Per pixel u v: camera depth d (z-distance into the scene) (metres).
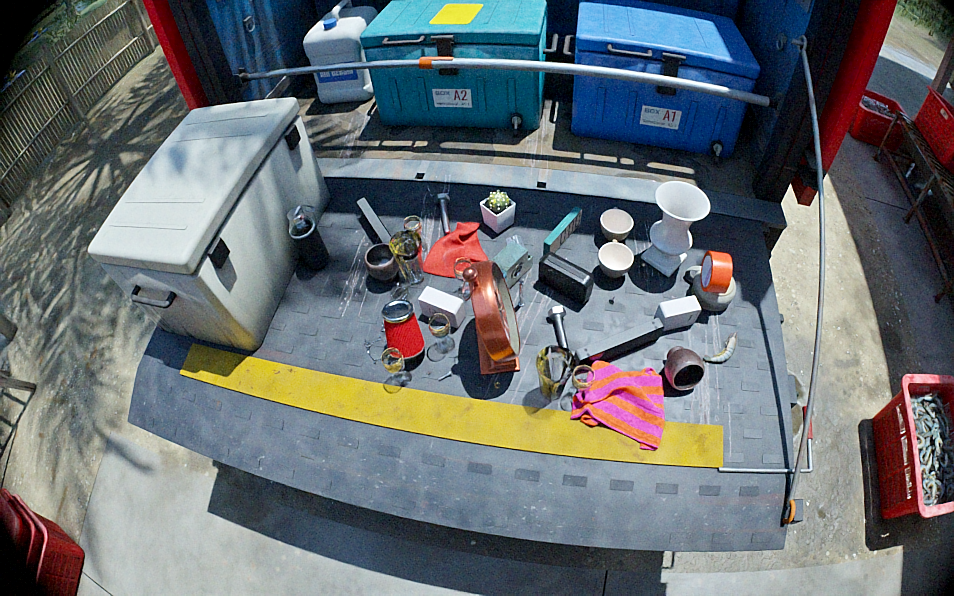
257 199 1.052
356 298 1.216
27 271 2.461
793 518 0.832
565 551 1.486
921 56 4.201
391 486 0.970
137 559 1.404
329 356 1.124
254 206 1.044
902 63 3.865
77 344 2.046
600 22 1.293
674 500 0.904
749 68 1.173
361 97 1.732
